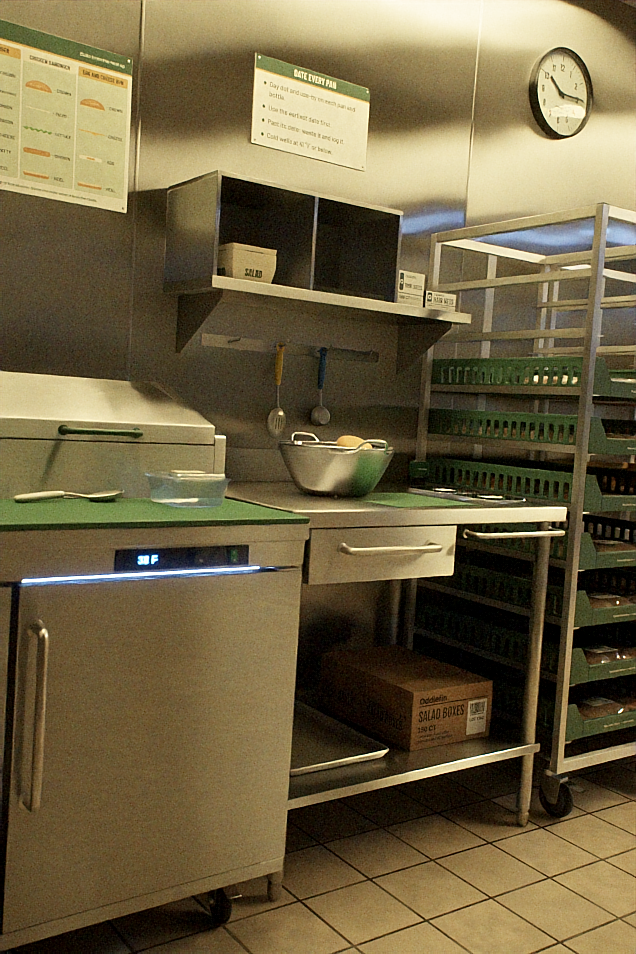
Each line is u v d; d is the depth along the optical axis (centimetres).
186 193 250.2
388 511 222.3
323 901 218.9
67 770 172.6
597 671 273.8
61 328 246.1
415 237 311.9
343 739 256.7
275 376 281.3
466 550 332.8
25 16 234.1
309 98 282.7
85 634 172.0
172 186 257.0
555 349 336.0
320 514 210.9
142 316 258.7
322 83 284.9
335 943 202.3
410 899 222.3
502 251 327.5
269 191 251.5
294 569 197.7
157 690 181.6
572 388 265.7
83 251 247.6
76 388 231.5
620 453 271.0
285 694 199.3
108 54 246.4
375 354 306.3
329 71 286.5
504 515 245.2
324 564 213.9
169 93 257.5
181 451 220.0
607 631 315.2
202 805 189.9
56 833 172.5
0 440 195.7
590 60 352.1
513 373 284.8
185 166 262.1
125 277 254.9
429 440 323.9
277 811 200.9
